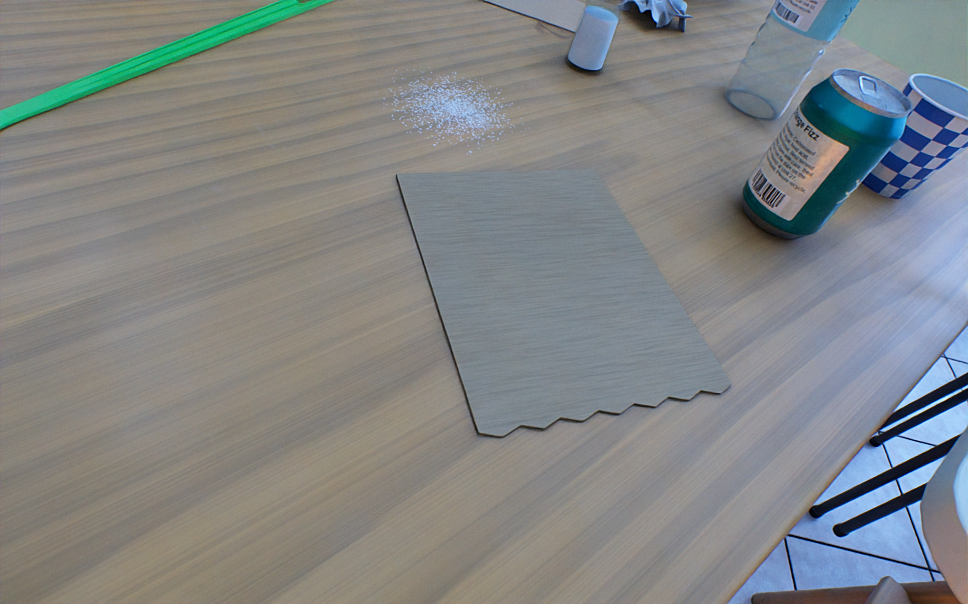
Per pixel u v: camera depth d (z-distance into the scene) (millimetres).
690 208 449
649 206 440
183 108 404
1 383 253
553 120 494
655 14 661
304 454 259
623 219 419
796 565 1062
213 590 218
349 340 305
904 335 401
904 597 724
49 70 402
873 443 1281
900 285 439
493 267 360
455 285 344
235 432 260
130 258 311
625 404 311
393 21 556
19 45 414
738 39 714
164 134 382
